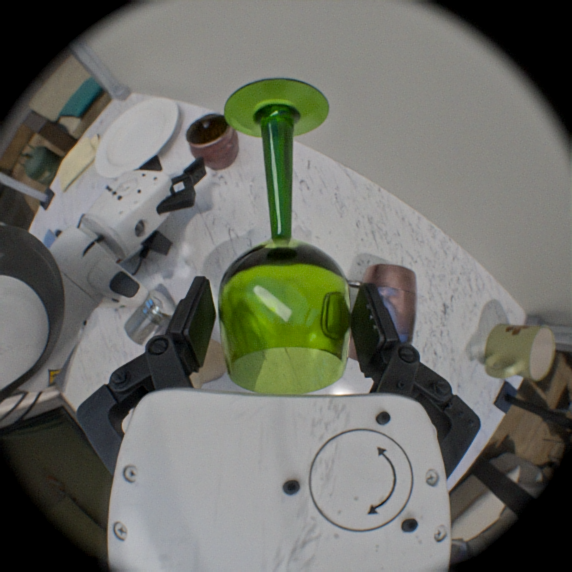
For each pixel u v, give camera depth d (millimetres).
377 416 58
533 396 1002
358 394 70
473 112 142
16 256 70
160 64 296
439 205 318
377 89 198
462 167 220
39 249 90
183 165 412
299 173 394
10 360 66
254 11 144
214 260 393
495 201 220
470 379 348
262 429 56
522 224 207
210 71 289
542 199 150
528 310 329
